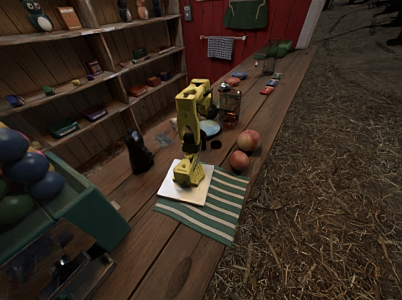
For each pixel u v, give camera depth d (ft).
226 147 2.075
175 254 1.249
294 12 4.828
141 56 6.453
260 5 5.006
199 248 1.265
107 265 1.211
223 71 7.080
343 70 10.798
